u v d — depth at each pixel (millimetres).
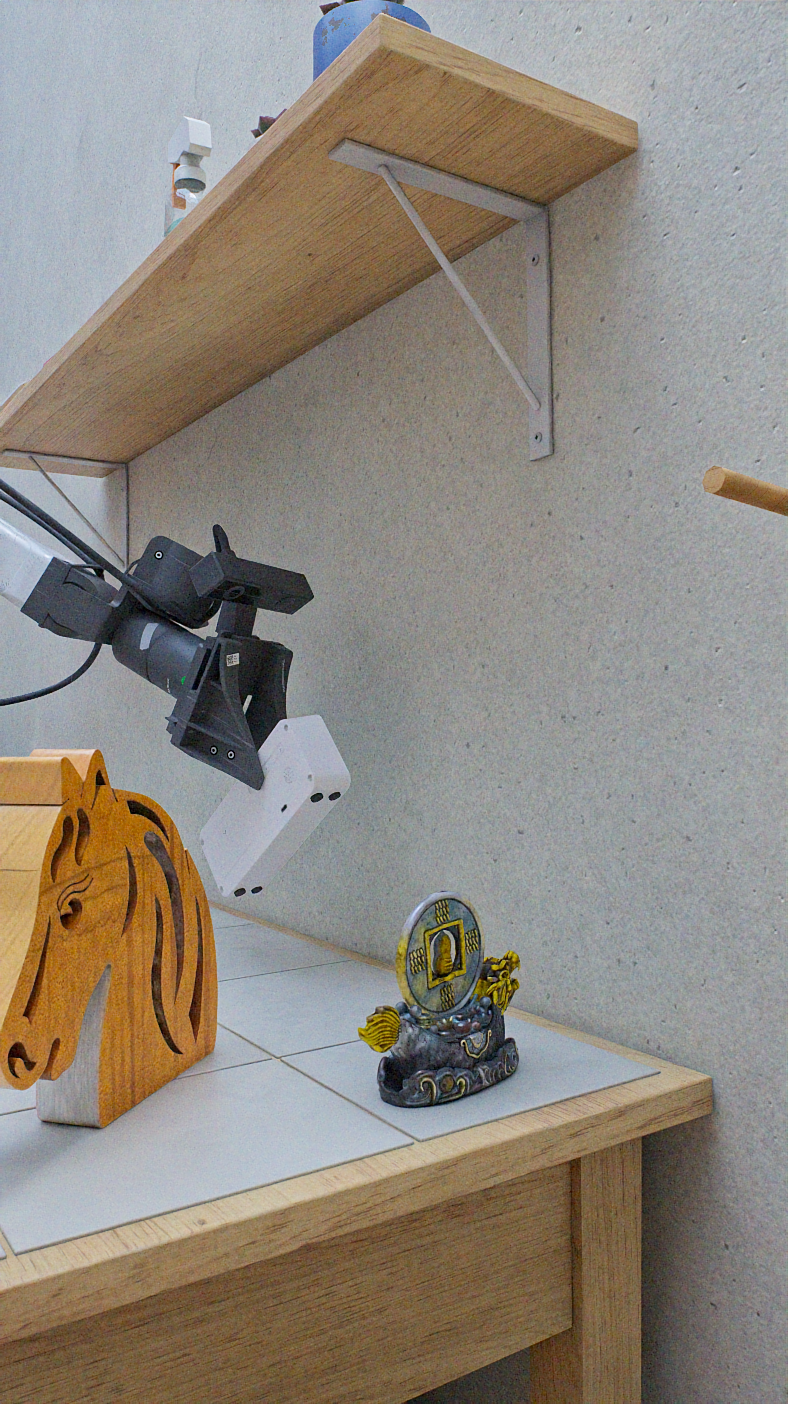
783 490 526
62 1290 411
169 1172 496
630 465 686
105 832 557
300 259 832
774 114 591
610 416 701
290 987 834
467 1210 569
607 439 703
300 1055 666
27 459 1464
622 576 693
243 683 901
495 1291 579
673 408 655
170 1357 474
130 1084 577
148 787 1436
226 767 857
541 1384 635
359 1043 690
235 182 720
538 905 764
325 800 821
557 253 744
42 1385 442
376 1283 536
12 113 2084
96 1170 498
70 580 917
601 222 707
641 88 675
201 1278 443
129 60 1500
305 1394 512
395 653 921
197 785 1293
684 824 649
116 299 930
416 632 894
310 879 1052
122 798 574
